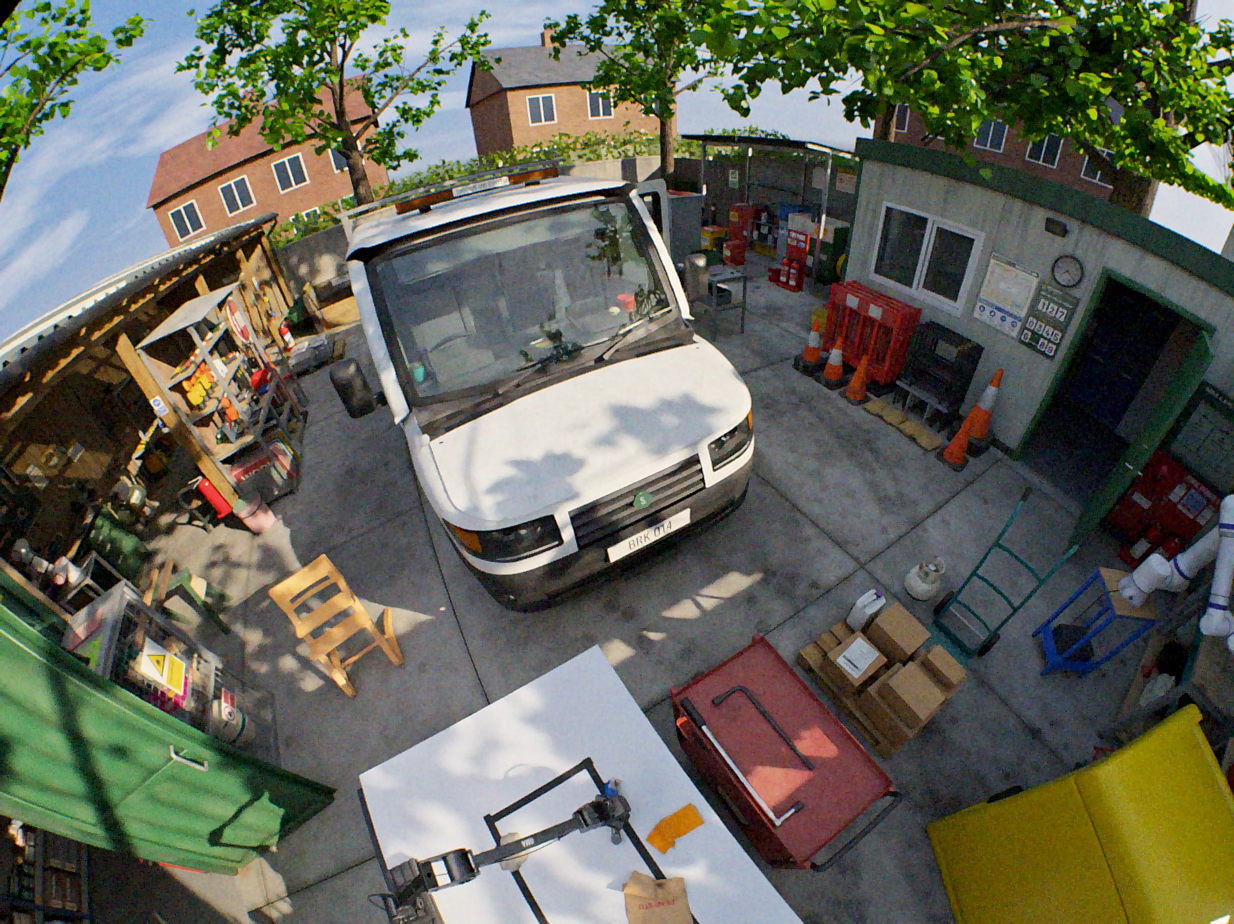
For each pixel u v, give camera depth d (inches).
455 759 56.23
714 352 107.80
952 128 85.50
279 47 144.09
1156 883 27.38
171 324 89.48
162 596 82.00
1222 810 30.17
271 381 151.68
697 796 54.25
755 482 144.70
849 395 177.49
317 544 128.31
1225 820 29.21
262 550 126.37
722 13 64.38
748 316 236.17
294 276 260.99
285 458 139.59
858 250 169.19
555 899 44.74
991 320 136.45
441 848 47.64
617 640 107.90
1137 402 154.34
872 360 179.73
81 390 106.22
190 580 93.21
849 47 71.47
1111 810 35.22
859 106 114.35
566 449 85.20
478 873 35.13
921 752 87.29
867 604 95.66
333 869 66.36
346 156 241.12
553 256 128.10
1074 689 93.03
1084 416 181.29
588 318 105.17
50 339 34.90
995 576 118.41
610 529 90.81
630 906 44.49
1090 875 35.86
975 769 83.31
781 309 244.60
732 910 44.34
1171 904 25.09
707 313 238.24
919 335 154.33
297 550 126.48
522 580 86.95
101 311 50.93
